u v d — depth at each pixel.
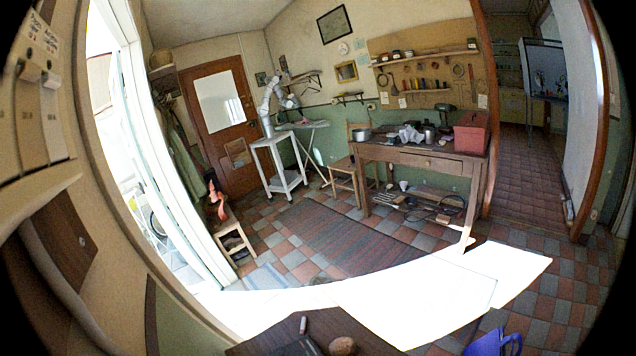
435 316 0.780
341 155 2.671
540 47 1.308
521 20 1.573
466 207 1.277
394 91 1.616
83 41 0.124
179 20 1.481
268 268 1.563
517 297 0.546
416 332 0.743
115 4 0.339
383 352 0.226
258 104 3.064
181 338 0.189
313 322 0.326
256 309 1.170
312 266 1.496
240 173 3.081
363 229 1.749
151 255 0.268
